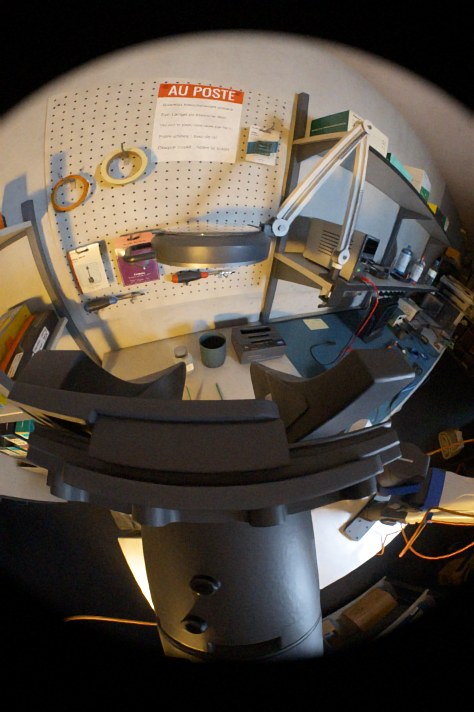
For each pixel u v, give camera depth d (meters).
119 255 0.342
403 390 0.536
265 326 0.644
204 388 0.522
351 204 0.247
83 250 0.287
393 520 0.153
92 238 0.297
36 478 0.448
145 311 0.543
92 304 0.388
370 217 0.530
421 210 0.371
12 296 0.256
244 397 0.512
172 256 0.177
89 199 0.220
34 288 0.295
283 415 0.080
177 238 0.166
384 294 0.948
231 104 0.121
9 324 0.215
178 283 0.502
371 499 0.279
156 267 0.410
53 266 0.295
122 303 0.468
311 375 0.583
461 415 1.240
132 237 0.300
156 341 0.642
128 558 0.139
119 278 0.411
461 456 0.820
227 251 0.174
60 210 0.196
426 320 1.055
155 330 0.615
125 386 0.051
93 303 0.389
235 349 0.620
